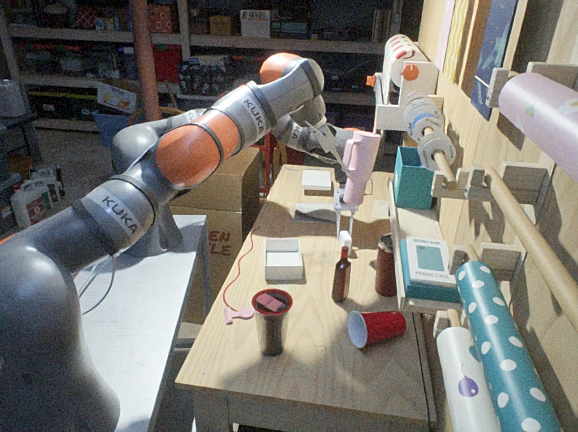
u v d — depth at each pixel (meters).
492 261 0.605
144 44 2.217
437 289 0.838
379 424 1.009
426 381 1.039
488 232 0.741
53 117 5.696
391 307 1.280
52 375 0.808
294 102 1.107
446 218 1.066
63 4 5.232
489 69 0.682
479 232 0.791
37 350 0.753
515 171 0.543
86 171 4.526
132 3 2.129
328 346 1.133
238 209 2.121
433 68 1.360
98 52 5.777
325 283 1.377
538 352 0.518
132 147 1.428
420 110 1.048
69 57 5.352
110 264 1.544
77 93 5.586
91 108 5.538
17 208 3.355
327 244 1.591
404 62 1.367
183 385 1.018
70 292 0.790
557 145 0.327
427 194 1.189
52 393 0.829
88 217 0.835
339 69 5.211
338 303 1.290
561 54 0.533
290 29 4.716
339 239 1.559
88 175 4.433
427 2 1.798
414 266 0.880
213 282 2.354
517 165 0.542
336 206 1.545
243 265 1.455
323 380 1.033
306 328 1.191
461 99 1.031
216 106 1.014
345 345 1.138
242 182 2.068
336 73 4.904
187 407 2.013
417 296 0.852
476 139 0.870
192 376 1.034
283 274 1.376
